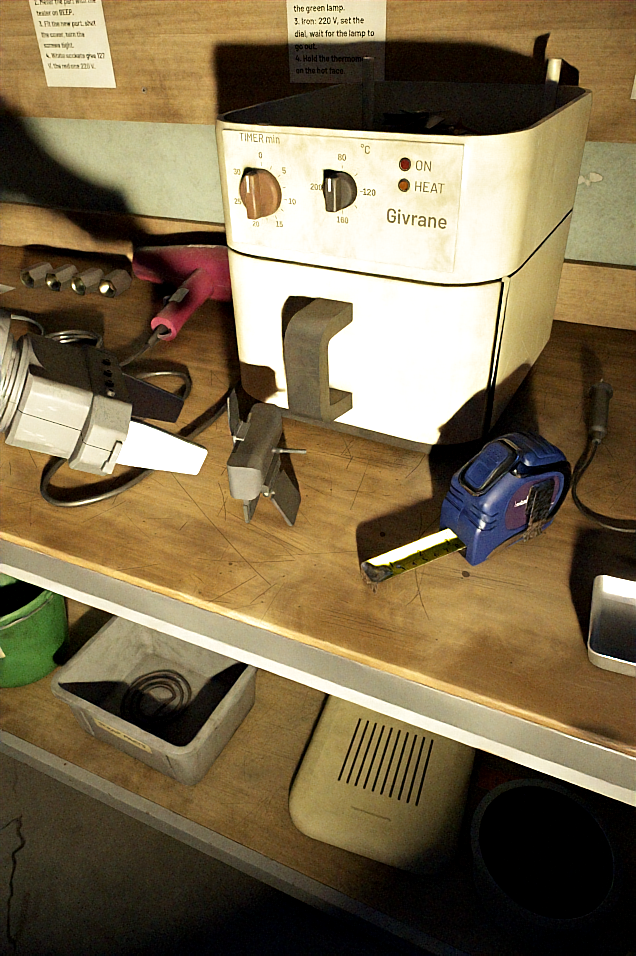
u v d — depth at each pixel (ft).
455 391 1.879
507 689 1.384
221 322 2.972
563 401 2.323
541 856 3.339
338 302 1.867
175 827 3.527
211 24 2.819
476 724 1.415
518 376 2.167
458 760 3.645
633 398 2.326
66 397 1.385
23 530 1.846
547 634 1.497
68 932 3.636
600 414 2.139
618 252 2.686
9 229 3.915
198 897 3.758
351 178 1.662
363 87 2.360
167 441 1.512
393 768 3.616
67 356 1.523
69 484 2.015
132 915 3.694
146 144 3.313
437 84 2.387
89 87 3.212
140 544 1.784
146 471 2.025
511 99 2.300
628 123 2.396
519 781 3.308
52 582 2.034
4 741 3.963
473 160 1.539
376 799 3.480
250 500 1.811
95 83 3.181
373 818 3.401
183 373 2.539
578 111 1.930
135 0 2.899
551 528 1.786
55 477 2.046
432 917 3.147
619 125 2.411
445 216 1.610
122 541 1.796
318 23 2.641
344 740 3.759
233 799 3.636
